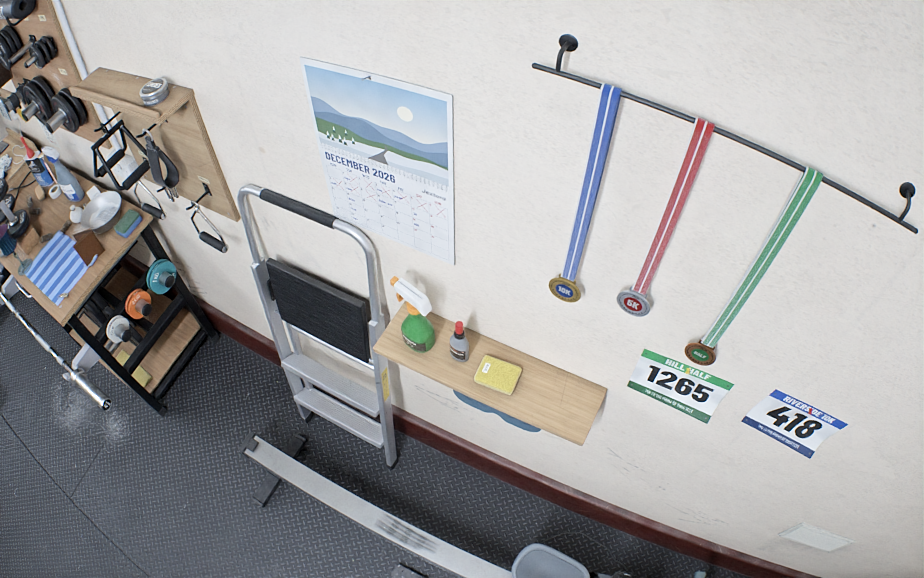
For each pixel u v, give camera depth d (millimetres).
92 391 1551
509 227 987
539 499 2041
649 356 1077
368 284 1313
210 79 1046
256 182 1285
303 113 1002
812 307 765
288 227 1382
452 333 1325
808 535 1350
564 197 868
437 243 1118
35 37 1231
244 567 1844
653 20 568
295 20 818
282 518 1972
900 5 375
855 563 1384
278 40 872
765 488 1267
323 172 1122
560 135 776
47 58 1188
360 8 747
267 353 2282
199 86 1083
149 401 2070
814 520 1281
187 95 1094
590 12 600
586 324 1100
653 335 1023
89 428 2123
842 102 508
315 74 897
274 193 1263
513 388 1226
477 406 1556
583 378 1260
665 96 642
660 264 875
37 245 1642
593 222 879
